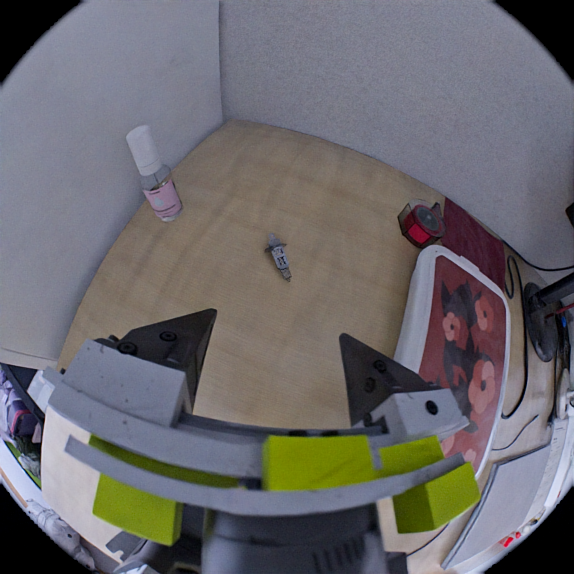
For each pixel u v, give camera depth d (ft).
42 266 0.409
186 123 0.849
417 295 0.604
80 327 0.553
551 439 0.457
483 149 0.701
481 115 0.556
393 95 0.723
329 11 0.414
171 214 0.719
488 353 0.547
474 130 0.648
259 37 0.607
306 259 0.757
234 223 0.782
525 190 0.696
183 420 0.202
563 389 0.572
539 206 0.689
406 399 0.247
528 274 0.971
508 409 0.589
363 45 0.538
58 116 0.246
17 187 0.224
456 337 0.558
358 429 0.247
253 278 0.708
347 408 0.582
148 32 0.294
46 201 0.353
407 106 0.743
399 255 0.818
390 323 0.702
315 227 0.815
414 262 0.816
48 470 0.258
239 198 0.831
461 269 0.666
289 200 0.853
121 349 0.195
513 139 0.531
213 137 0.995
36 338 0.407
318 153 1.012
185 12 0.324
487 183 0.848
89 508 0.255
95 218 0.603
